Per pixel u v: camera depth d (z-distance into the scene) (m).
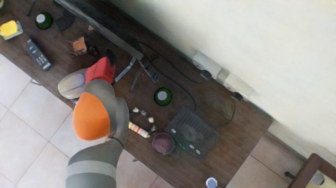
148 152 1.652
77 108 1.147
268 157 2.139
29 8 1.779
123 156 2.210
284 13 0.691
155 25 1.543
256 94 1.444
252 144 1.618
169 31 1.469
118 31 1.334
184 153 1.638
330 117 1.076
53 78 1.729
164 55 1.697
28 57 1.751
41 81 1.732
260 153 2.145
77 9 1.238
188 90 1.669
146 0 1.276
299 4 0.626
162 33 1.594
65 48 1.741
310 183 1.493
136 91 1.688
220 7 0.877
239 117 1.636
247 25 0.866
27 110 2.293
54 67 1.734
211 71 1.428
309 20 0.652
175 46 1.660
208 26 1.072
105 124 1.148
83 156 1.058
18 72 2.327
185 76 1.670
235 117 1.637
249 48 1.005
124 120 1.157
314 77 0.879
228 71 1.411
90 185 1.018
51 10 1.769
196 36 1.262
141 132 1.639
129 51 1.206
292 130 1.604
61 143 2.251
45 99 2.292
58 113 2.274
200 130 1.604
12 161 2.264
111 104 1.162
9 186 2.248
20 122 2.288
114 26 1.351
